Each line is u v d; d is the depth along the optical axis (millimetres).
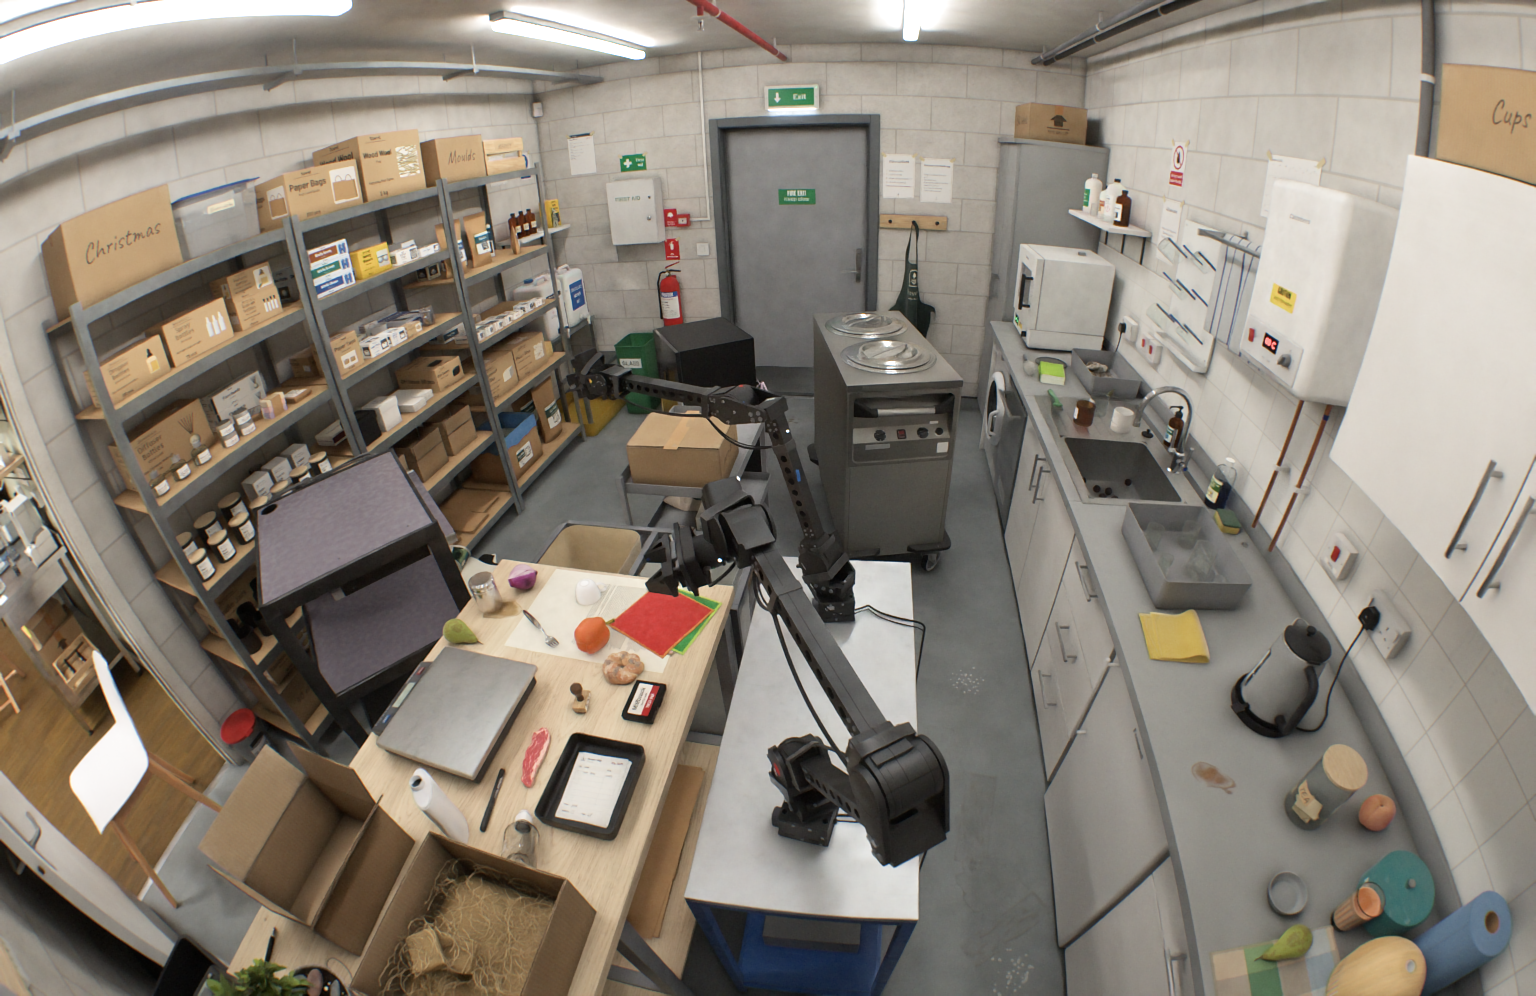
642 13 2158
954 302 4025
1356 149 985
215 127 1404
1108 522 1691
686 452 1968
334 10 1036
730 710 1166
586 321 4273
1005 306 3411
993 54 3093
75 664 1689
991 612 2621
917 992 1294
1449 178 522
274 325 1609
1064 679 1765
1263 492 1542
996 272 3647
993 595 2716
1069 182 2953
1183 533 1618
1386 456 758
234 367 1779
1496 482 497
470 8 1593
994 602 2676
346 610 1698
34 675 1694
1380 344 765
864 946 1316
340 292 1901
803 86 3350
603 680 1238
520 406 3758
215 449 1510
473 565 2910
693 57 3352
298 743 1884
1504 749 526
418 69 1939
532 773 1016
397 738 998
